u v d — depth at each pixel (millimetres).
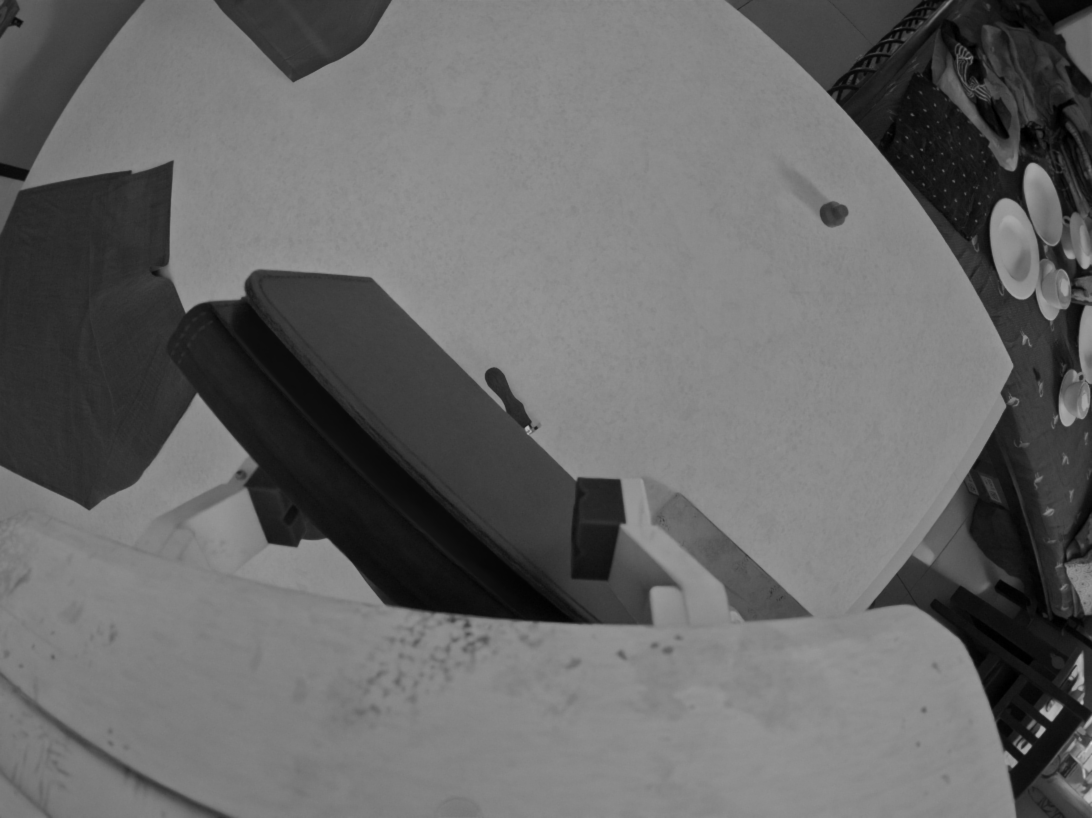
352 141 429
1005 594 1327
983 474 1167
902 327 476
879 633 62
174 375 446
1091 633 825
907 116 667
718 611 77
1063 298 703
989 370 489
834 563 512
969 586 1388
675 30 422
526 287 457
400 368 128
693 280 462
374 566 93
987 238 746
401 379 123
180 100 406
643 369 472
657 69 429
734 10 418
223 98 411
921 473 502
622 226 452
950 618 1257
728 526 498
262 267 443
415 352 148
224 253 438
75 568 58
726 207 452
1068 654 1047
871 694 53
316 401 100
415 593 93
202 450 466
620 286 460
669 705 55
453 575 96
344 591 493
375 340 128
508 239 451
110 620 52
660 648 63
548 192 445
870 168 449
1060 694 657
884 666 56
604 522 98
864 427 490
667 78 431
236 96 412
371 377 109
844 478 497
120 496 469
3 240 403
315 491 91
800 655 60
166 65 395
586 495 105
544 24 418
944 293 472
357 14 371
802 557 508
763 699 55
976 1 660
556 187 445
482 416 154
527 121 434
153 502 472
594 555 103
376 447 108
